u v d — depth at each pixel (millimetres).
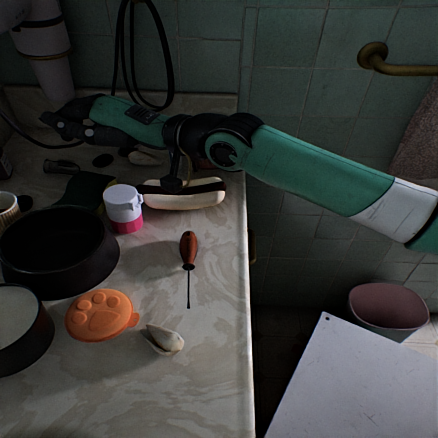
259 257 1232
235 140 493
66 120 573
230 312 531
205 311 532
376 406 947
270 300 1440
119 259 594
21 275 515
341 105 808
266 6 670
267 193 1009
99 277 556
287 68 751
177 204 648
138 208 609
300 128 853
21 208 661
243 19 686
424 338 1395
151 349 491
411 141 761
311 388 971
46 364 476
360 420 924
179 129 542
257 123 519
